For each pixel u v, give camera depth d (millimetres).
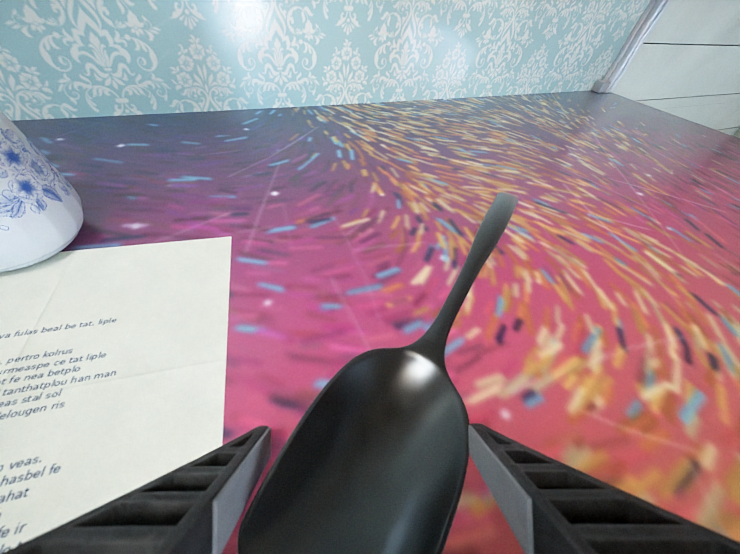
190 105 344
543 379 157
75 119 309
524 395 150
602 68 562
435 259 213
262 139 317
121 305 164
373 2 346
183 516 71
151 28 289
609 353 172
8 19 253
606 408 149
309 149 312
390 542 96
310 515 97
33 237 163
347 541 95
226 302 171
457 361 159
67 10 262
